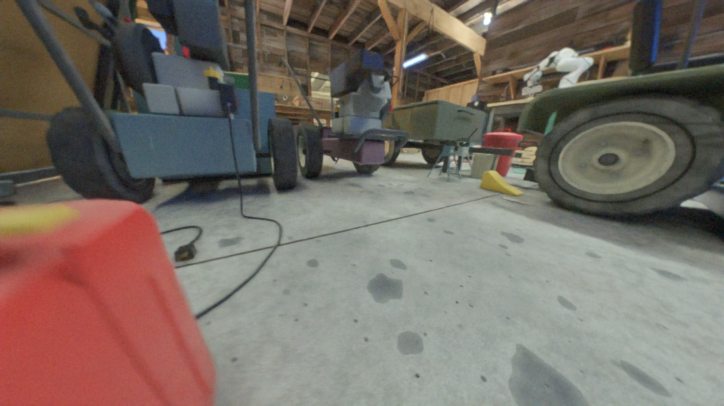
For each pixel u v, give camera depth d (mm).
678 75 449
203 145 530
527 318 245
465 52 4989
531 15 2357
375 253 392
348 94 800
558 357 195
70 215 54
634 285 308
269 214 567
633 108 541
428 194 872
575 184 691
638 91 580
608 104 584
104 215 83
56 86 802
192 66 539
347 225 517
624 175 614
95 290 59
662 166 522
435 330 228
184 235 421
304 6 3797
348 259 368
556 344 210
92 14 868
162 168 497
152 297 92
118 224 83
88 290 58
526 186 1186
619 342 210
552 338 217
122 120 428
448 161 1194
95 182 464
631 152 594
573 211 714
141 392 71
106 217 82
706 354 194
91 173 450
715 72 406
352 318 242
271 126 690
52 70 767
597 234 512
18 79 659
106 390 57
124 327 70
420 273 334
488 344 211
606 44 1749
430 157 2256
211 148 543
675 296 282
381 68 662
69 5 757
